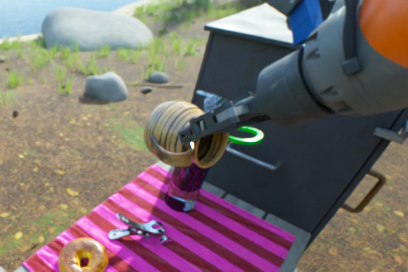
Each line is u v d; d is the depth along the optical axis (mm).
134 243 640
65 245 612
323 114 283
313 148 647
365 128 561
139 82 2966
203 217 692
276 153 712
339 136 601
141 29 5149
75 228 673
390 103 227
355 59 218
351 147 593
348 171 615
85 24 5160
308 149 656
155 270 588
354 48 217
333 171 636
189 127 393
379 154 564
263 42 620
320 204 686
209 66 738
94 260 579
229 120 321
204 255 612
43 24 6193
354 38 215
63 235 659
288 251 612
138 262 604
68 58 3921
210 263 597
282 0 283
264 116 357
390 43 199
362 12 216
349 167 610
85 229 673
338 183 639
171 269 589
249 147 755
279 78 294
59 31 5067
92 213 709
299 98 282
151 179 799
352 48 217
